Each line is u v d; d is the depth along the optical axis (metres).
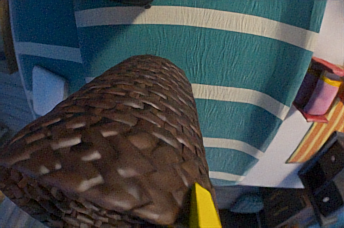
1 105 1.266
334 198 0.324
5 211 0.321
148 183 0.082
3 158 0.066
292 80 0.272
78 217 0.225
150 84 0.190
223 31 0.281
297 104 0.316
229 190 1.615
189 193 0.095
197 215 0.071
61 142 0.082
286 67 0.274
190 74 0.341
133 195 0.072
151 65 0.251
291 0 0.214
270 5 0.237
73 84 0.385
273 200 1.070
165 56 0.323
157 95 0.175
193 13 0.269
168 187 0.087
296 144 0.431
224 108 0.380
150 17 0.280
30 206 0.163
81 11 0.277
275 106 0.320
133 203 0.069
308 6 0.196
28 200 0.162
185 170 0.108
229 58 0.310
